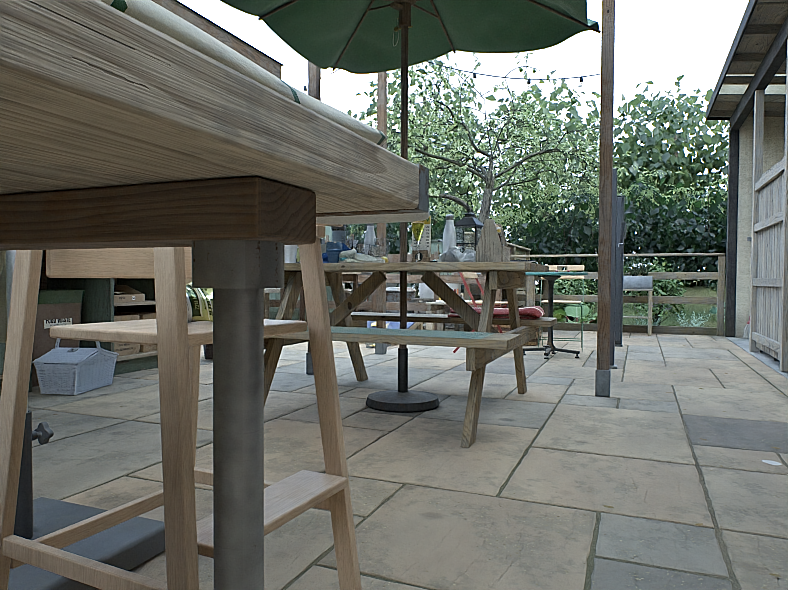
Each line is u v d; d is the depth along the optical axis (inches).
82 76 8.01
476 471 81.81
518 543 59.46
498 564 55.04
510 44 144.85
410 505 69.25
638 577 52.79
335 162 14.67
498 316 135.22
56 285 164.00
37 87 7.57
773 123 270.25
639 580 52.25
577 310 357.37
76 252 40.22
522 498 71.67
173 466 32.00
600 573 53.51
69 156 11.83
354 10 139.90
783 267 171.64
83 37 8.01
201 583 51.19
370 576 53.03
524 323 132.05
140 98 8.94
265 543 59.09
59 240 16.21
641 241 465.24
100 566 34.74
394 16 141.94
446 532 61.88
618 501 70.82
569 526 63.64
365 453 89.86
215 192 14.17
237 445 15.11
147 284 182.86
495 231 107.34
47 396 131.80
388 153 17.73
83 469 81.63
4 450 38.39
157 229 14.87
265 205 14.00
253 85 11.53
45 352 144.88
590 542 59.91
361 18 145.74
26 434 52.20
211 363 183.81
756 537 61.11
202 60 10.18
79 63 7.96
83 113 8.73
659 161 893.61
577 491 74.14
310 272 45.34
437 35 148.13
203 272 14.67
